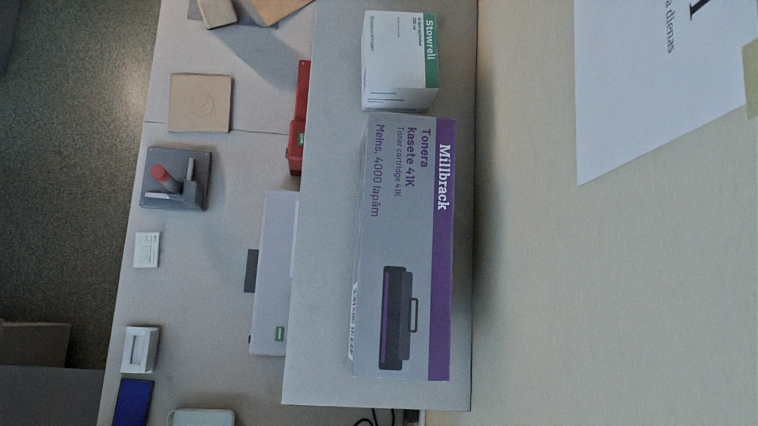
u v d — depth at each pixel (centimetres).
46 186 213.9
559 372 50.2
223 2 130.2
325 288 77.5
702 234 32.7
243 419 121.3
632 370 38.8
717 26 32.5
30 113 218.9
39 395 132.8
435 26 77.9
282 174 133.5
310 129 82.1
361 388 75.3
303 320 76.3
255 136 134.7
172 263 126.3
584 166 48.0
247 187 131.9
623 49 43.0
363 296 63.0
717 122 32.2
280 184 133.0
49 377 133.6
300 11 142.9
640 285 38.6
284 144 135.1
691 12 35.0
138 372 119.0
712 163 32.3
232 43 139.0
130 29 230.8
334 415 123.6
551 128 56.3
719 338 30.7
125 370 118.7
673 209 35.6
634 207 40.1
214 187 131.0
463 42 87.9
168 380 121.2
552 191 54.8
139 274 125.0
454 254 80.7
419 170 66.9
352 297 72.2
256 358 124.2
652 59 38.9
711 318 31.5
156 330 121.1
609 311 42.4
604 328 43.0
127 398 118.4
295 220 116.4
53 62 224.2
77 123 220.2
